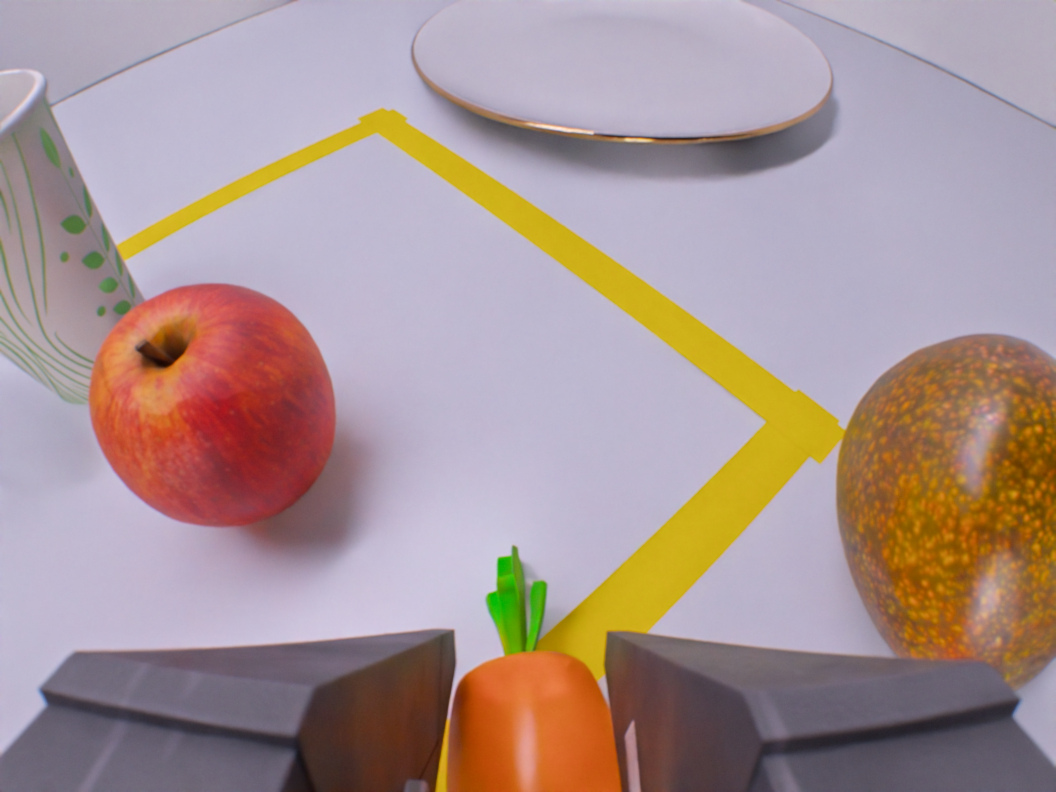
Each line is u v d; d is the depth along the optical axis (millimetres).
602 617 151
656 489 174
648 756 75
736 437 185
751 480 175
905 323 215
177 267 240
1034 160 303
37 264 144
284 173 281
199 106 339
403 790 69
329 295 226
